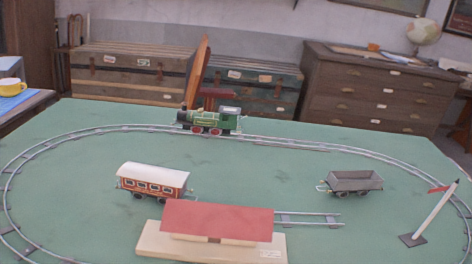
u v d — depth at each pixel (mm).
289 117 2386
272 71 2227
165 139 961
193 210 523
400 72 2085
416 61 2341
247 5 2518
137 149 886
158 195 654
